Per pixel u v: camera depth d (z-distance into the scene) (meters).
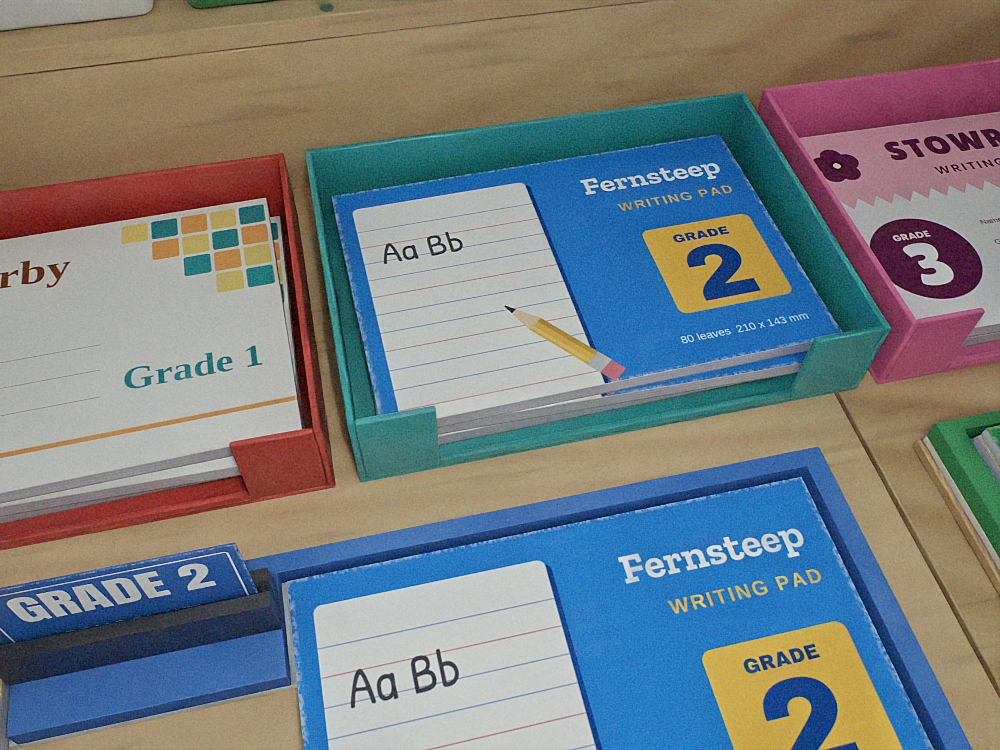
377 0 0.423
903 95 0.502
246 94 0.439
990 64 0.498
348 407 0.354
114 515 0.371
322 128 0.465
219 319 0.404
